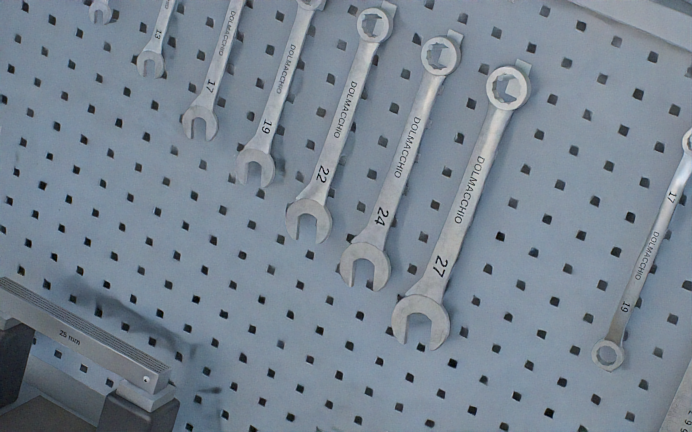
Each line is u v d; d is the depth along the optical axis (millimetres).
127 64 1680
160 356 1755
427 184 1560
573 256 1511
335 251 1624
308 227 1631
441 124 1538
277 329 1678
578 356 1534
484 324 1570
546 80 1480
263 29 1598
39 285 1805
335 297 1638
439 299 1541
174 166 1685
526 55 1483
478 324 1573
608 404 1532
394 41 1538
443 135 1540
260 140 1590
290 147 1618
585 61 1459
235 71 1624
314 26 1572
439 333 1547
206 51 1634
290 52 1557
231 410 1730
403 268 1594
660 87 1435
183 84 1656
